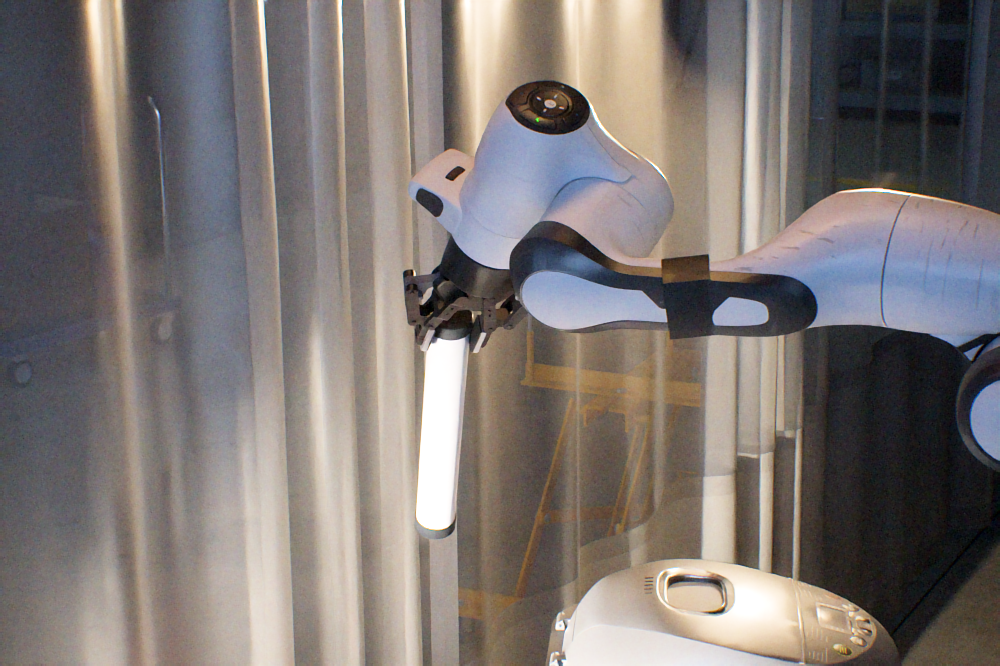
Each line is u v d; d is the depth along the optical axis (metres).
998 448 1.401
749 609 1.796
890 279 1.463
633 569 1.884
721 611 1.794
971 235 1.447
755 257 1.492
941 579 4.430
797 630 1.776
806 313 1.484
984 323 1.455
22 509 4.971
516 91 1.586
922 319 1.472
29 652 4.136
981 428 1.404
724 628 1.758
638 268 1.512
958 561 4.531
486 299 1.759
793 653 1.741
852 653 1.761
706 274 1.492
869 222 1.476
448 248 1.720
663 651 1.739
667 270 1.502
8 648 4.158
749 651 1.731
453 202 1.666
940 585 4.397
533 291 1.541
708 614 1.781
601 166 1.578
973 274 1.439
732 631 1.755
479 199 1.636
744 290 1.482
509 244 1.653
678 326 1.517
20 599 4.411
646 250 1.585
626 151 1.599
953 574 4.457
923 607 4.281
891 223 1.469
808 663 1.733
